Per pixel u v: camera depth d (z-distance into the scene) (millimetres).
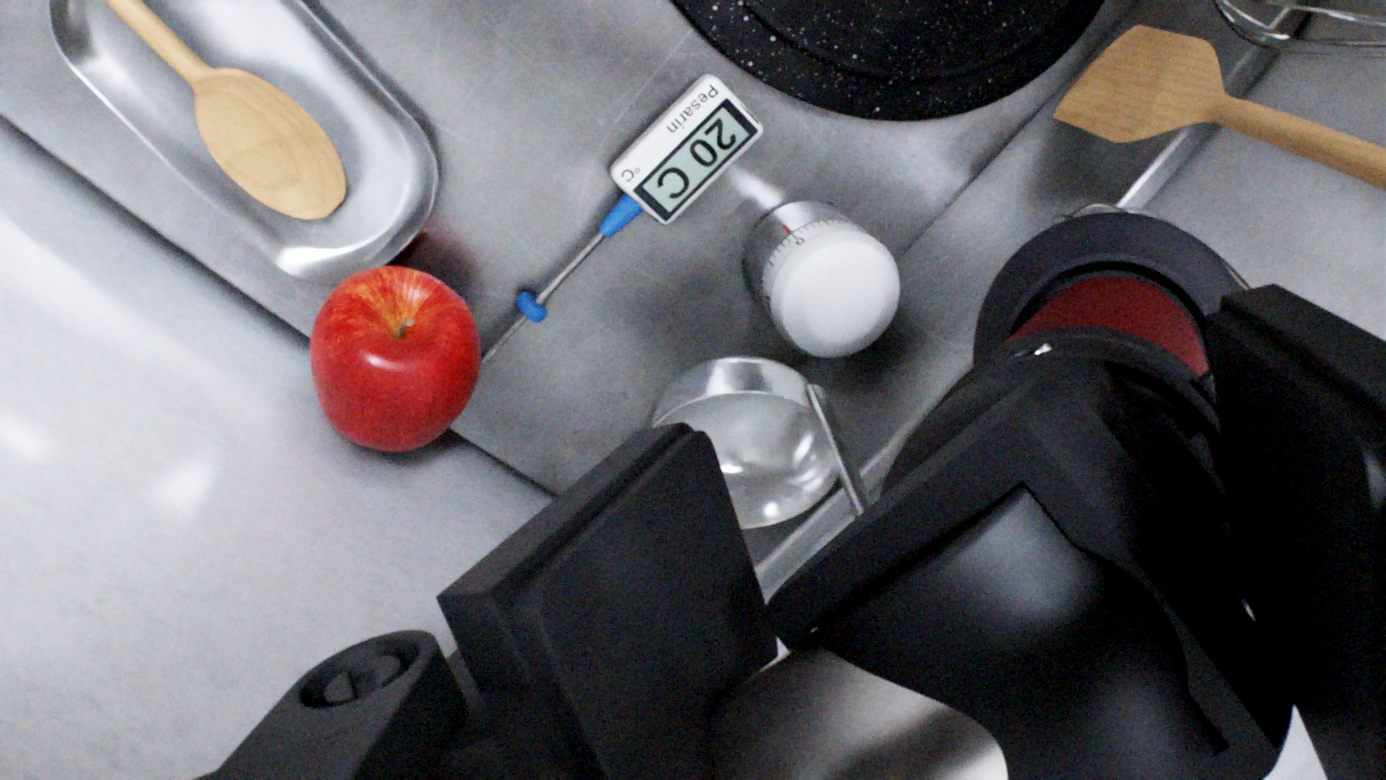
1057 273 179
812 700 62
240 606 243
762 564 366
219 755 193
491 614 53
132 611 205
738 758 63
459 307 330
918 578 56
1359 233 241
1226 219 293
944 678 55
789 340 366
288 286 353
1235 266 279
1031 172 378
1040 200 362
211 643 221
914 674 57
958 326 358
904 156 398
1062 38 374
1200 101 243
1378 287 225
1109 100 280
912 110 375
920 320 381
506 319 388
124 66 285
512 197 362
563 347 402
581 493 70
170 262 352
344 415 315
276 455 318
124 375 274
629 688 61
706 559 79
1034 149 386
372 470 365
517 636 54
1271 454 53
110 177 306
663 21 341
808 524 361
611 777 56
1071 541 55
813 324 358
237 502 279
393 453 390
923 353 366
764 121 373
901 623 56
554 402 415
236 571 253
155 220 321
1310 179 269
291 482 313
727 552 84
